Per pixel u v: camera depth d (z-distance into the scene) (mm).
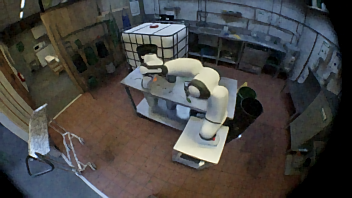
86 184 1003
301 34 1512
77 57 1975
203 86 515
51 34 1611
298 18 1358
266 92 2019
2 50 1624
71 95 2565
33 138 740
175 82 1381
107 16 2581
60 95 2589
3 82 1014
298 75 1675
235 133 1051
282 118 1424
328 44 536
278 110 1588
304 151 623
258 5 1910
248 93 1252
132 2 3084
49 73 3663
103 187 1007
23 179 630
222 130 931
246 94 1281
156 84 1384
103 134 1738
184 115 1725
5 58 1704
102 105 2266
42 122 927
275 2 1575
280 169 734
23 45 3334
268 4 1728
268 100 1843
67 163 1235
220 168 1125
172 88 1307
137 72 1611
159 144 1567
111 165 1306
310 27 1075
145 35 2067
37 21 3443
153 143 1588
